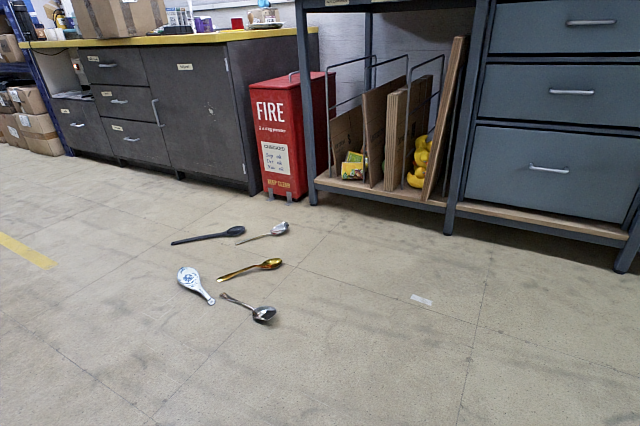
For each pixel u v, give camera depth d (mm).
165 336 971
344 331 956
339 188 1504
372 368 850
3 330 1021
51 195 1879
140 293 1136
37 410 796
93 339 974
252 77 1565
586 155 1037
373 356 880
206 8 2263
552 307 997
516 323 952
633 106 935
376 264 1211
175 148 1834
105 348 944
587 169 1051
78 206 1741
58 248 1403
